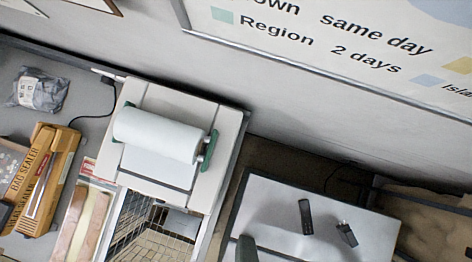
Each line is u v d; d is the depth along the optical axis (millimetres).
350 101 432
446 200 855
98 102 846
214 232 1636
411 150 642
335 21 219
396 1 173
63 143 745
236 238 882
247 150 1687
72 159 811
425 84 273
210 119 624
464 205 742
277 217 886
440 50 208
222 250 1156
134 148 600
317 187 1662
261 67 411
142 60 617
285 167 1675
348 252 873
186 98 630
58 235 803
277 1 218
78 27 507
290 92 494
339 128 664
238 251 761
